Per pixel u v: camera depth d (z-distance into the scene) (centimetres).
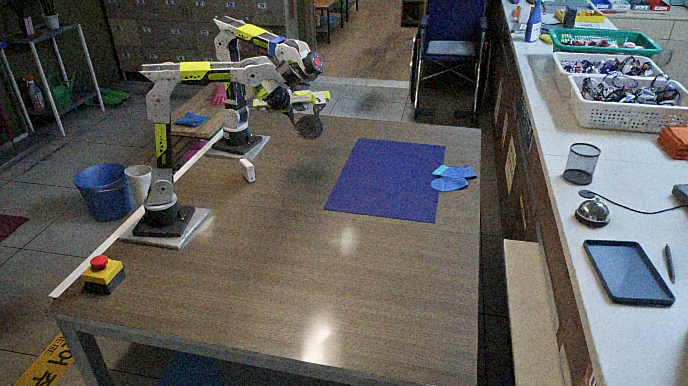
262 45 159.7
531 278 151.5
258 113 220.0
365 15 705.1
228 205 158.1
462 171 173.2
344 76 488.6
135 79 481.5
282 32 458.6
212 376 166.8
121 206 283.4
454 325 115.0
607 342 95.2
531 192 185.2
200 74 125.0
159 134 130.3
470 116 364.5
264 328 114.7
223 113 305.7
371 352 108.6
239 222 150.2
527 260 158.6
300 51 162.2
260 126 208.4
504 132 287.8
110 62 466.4
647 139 168.2
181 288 126.2
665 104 169.9
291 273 130.6
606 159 156.7
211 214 153.9
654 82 182.8
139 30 448.9
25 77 363.9
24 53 371.2
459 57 368.9
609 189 141.6
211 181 170.8
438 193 162.7
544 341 130.9
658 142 166.2
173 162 329.2
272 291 124.9
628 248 118.5
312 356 107.8
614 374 89.0
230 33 163.0
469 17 386.4
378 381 106.4
